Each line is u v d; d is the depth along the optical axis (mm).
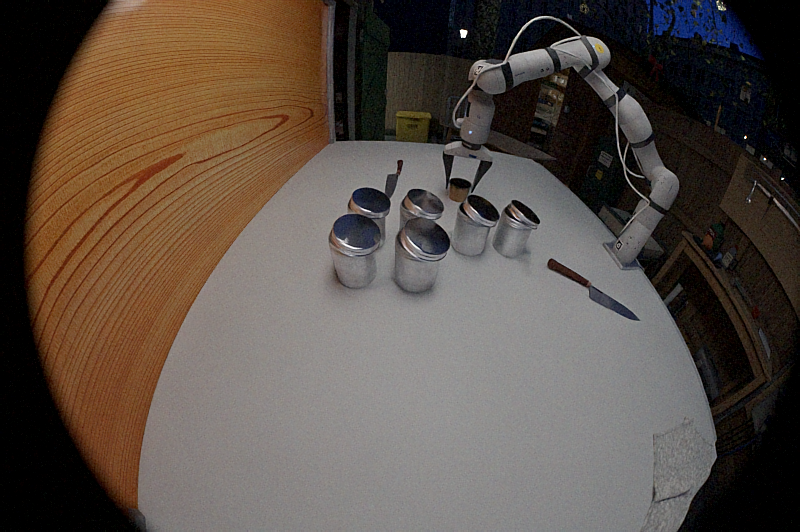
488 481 175
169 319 237
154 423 106
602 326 363
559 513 113
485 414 252
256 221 544
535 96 2973
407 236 346
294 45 525
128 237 147
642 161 392
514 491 158
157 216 214
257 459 157
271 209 595
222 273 388
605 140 1661
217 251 405
